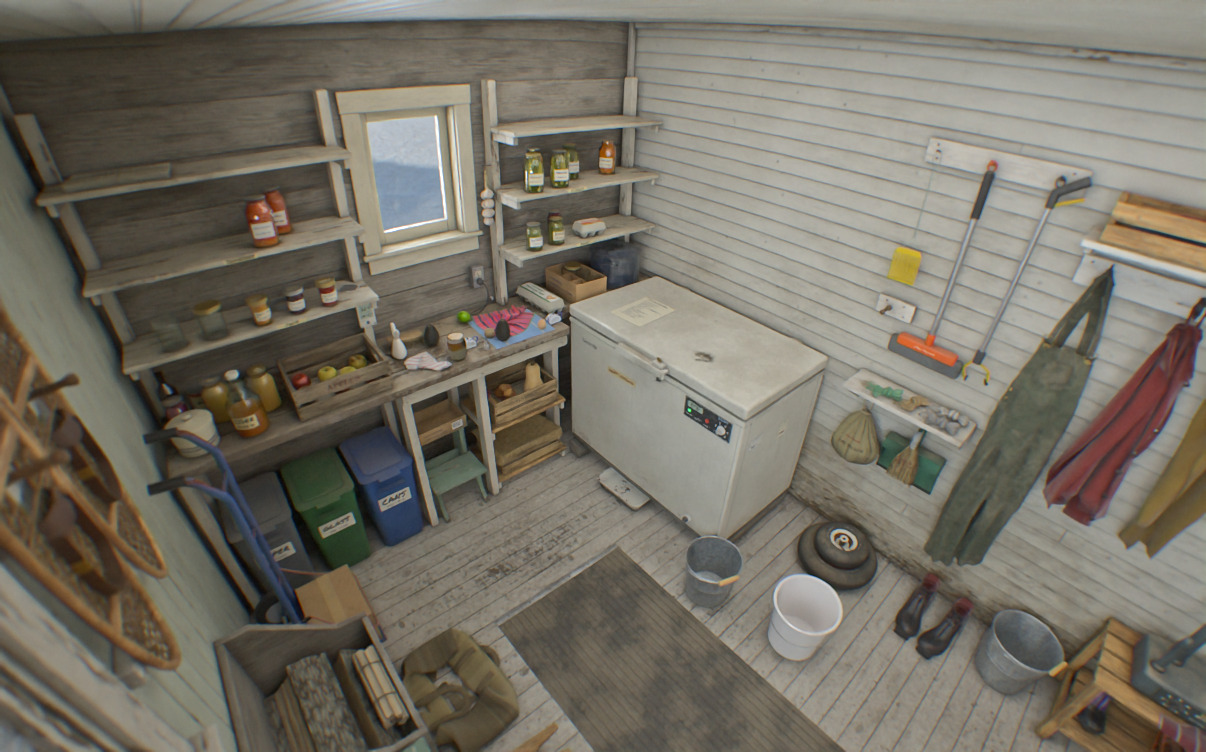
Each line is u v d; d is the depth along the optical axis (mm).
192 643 1208
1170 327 1408
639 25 2535
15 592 575
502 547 2486
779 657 2060
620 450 2731
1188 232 1137
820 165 2124
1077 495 1691
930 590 2277
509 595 2264
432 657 1946
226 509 1975
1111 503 1671
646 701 1894
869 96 1872
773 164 2283
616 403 2613
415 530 2494
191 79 1536
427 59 2015
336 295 1940
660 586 2343
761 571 2430
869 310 2176
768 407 2084
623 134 2818
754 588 2347
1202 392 1391
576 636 2112
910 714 1854
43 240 1271
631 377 2446
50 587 629
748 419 2013
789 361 2259
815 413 2568
